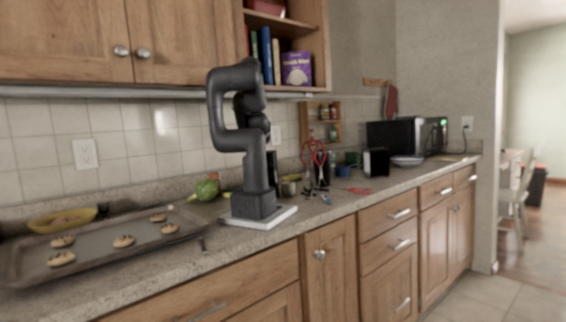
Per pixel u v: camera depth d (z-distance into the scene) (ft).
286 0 5.042
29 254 2.294
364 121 6.888
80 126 3.281
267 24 4.145
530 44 14.279
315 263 3.113
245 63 2.812
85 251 2.276
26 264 2.110
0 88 2.284
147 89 2.987
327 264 3.266
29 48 2.215
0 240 2.845
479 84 6.301
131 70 2.659
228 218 2.863
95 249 2.303
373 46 6.987
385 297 4.155
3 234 2.890
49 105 3.092
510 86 15.120
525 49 14.451
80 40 2.402
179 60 2.959
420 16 7.071
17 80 2.214
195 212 3.356
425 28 7.018
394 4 7.486
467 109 6.548
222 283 2.375
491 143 6.276
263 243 2.508
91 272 2.043
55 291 1.821
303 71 4.494
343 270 3.493
